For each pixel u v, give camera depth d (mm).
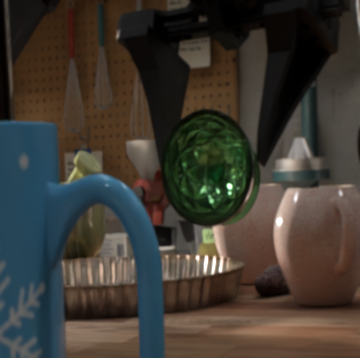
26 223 361
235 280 975
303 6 635
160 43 717
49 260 372
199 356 698
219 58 2912
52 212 369
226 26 696
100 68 3078
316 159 2186
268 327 803
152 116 710
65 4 3114
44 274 370
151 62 710
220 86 2916
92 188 363
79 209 366
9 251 355
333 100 2803
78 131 3126
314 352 690
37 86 3177
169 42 727
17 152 357
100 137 3094
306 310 882
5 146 353
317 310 878
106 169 3093
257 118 2901
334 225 869
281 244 898
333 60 2795
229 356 692
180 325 837
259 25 685
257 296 990
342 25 2778
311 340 736
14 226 357
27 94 3195
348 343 716
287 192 907
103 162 3096
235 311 899
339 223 870
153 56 707
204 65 2885
